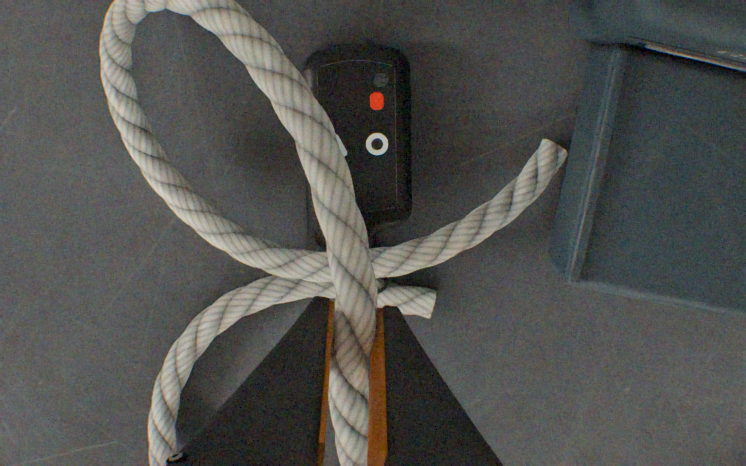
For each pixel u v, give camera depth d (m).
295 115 0.259
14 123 0.381
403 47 0.375
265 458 0.197
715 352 0.388
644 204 0.333
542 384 0.390
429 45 0.375
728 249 0.334
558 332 0.388
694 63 0.328
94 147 0.382
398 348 0.247
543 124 0.378
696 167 0.331
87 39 0.377
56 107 0.380
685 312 0.386
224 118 0.380
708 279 0.336
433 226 0.383
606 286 0.337
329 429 0.394
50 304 0.390
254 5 0.374
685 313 0.386
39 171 0.384
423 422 0.218
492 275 0.385
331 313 0.260
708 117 0.329
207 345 0.383
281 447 0.201
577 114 0.368
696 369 0.389
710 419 0.391
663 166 0.331
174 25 0.376
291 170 0.382
